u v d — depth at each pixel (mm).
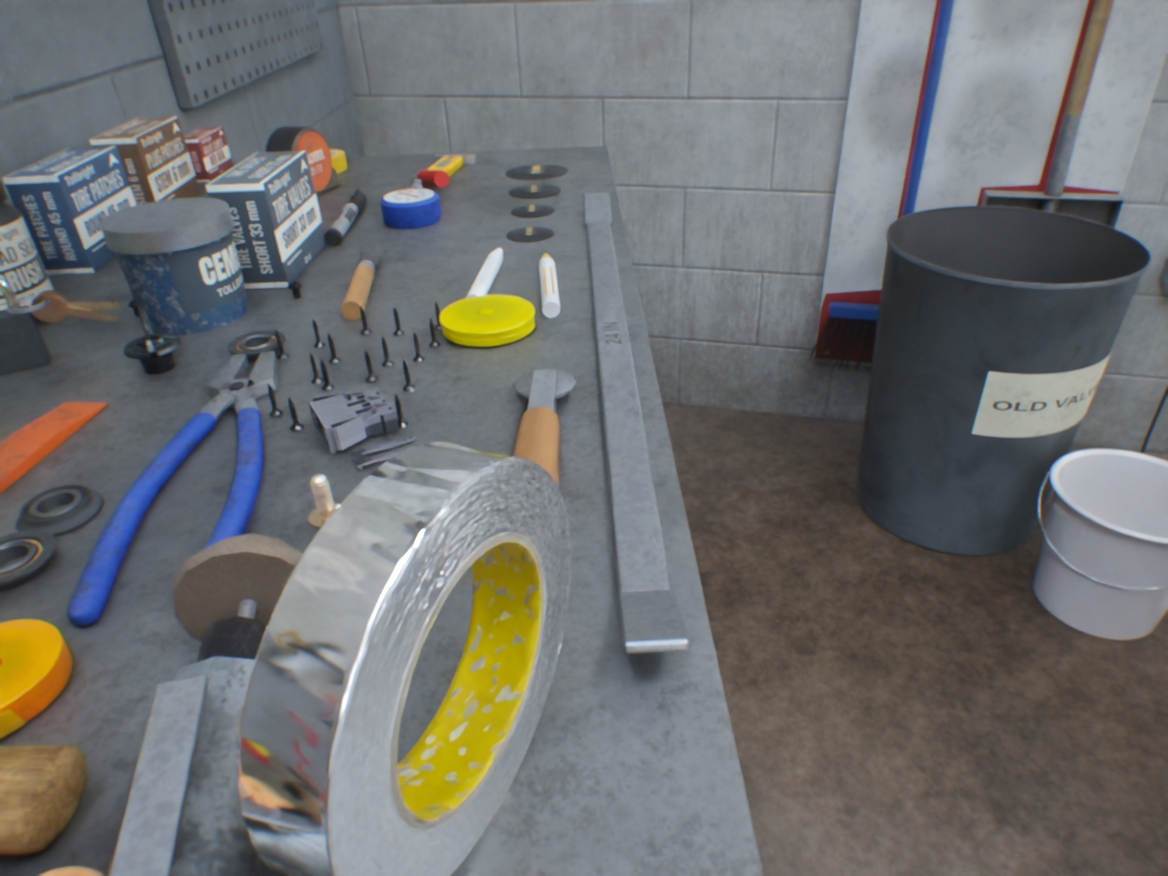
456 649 308
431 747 243
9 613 334
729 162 1855
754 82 1751
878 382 1637
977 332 1392
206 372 519
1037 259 1666
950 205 1762
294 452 433
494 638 259
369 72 1967
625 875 231
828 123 1756
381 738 177
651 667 296
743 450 2028
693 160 1874
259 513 387
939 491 1594
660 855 236
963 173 1722
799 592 1586
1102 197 1637
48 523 376
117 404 487
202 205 577
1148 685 1364
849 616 1526
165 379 513
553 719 278
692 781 256
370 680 168
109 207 720
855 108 1710
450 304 602
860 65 1664
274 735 165
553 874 232
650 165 1907
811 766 1256
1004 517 1597
